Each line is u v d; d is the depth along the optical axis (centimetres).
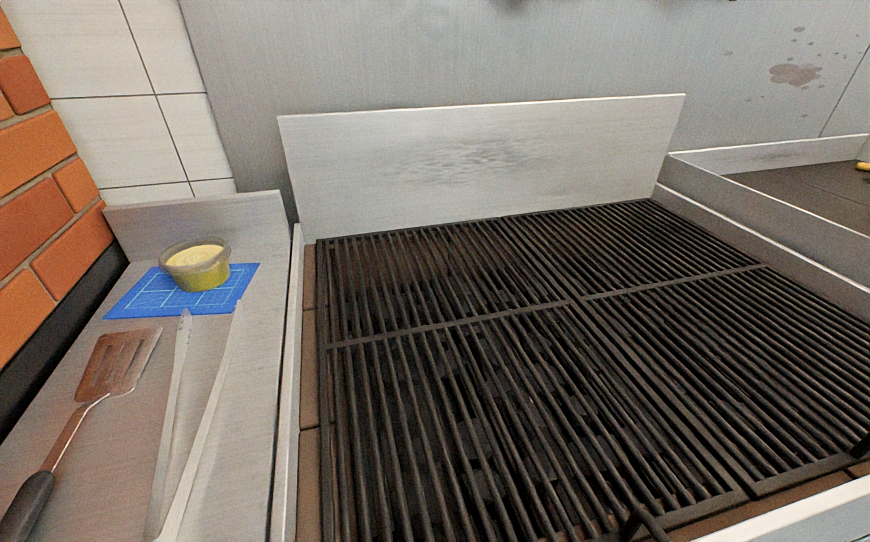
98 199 62.7
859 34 91.9
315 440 40.8
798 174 100.3
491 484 36.2
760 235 71.0
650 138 84.4
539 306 57.8
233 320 50.0
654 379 46.4
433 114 69.1
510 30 70.9
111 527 32.6
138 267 65.3
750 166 101.4
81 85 59.6
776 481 36.4
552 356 49.5
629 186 90.3
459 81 73.4
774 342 51.7
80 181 58.1
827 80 97.0
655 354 49.9
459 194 79.5
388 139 69.4
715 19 80.3
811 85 96.5
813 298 59.8
